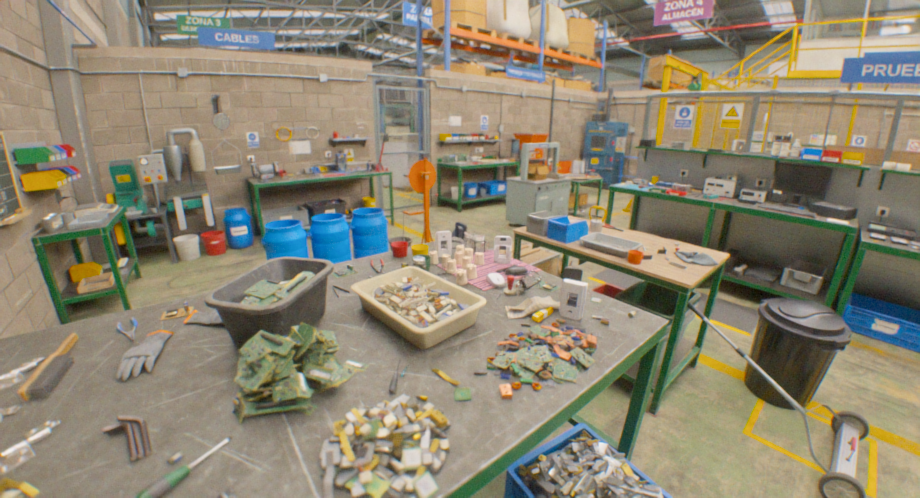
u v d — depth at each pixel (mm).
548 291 1375
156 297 3044
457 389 843
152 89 3784
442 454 656
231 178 4588
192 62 3971
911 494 1193
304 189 5248
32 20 2567
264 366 728
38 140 2554
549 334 1059
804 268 2968
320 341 885
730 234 3619
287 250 3187
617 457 1166
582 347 1003
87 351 906
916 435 1472
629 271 1808
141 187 3952
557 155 5484
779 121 6317
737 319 2747
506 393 817
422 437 680
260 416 741
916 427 1520
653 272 1705
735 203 3037
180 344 981
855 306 2679
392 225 5516
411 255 1755
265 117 4665
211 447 650
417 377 889
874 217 2617
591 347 1004
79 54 3242
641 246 1961
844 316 2510
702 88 5076
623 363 969
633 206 4407
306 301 1044
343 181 5604
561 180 5285
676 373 1911
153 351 895
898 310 2425
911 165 2372
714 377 2094
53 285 2352
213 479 582
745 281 2992
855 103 2630
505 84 7219
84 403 716
